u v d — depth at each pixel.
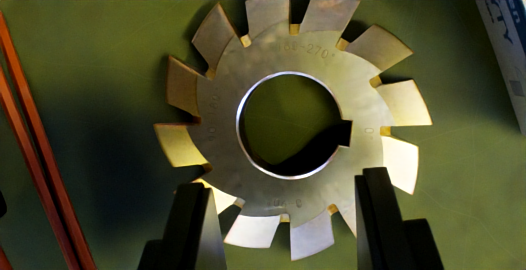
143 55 0.208
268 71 0.190
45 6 0.211
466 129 0.197
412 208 0.202
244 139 0.201
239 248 0.211
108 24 0.208
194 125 0.196
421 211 0.202
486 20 0.187
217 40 0.192
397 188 0.202
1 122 0.218
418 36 0.196
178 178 0.211
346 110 0.188
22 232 0.221
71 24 0.210
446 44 0.195
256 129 0.206
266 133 0.206
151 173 0.212
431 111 0.198
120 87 0.210
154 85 0.209
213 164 0.195
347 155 0.190
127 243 0.216
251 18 0.191
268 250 0.210
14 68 0.198
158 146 0.211
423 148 0.200
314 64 0.188
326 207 0.192
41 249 0.221
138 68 0.209
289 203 0.194
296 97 0.203
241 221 0.197
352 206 0.191
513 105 0.192
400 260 0.099
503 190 0.198
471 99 0.196
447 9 0.194
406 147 0.190
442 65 0.196
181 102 0.197
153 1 0.206
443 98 0.197
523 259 0.199
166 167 0.211
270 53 0.189
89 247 0.218
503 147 0.196
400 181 0.191
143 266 0.119
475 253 0.201
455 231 0.201
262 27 0.189
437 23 0.195
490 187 0.198
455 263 0.203
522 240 0.199
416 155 0.191
